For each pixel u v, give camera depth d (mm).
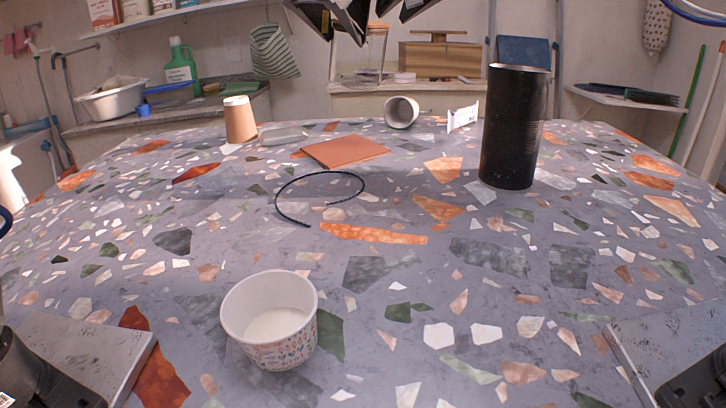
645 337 238
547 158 649
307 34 1392
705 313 245
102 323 281
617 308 289
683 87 1272
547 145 720
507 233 421
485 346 270
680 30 1213
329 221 460
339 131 827
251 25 1355
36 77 1351
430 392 235
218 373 247
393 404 227
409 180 567
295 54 1435
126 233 436
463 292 332
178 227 451
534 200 495
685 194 496
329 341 283
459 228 436
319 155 664
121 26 1086
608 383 219
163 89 1163
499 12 1347
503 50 1389
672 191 509
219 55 1414
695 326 235
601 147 715
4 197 1133
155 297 323
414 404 226
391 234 429
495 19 1364
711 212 435
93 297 314
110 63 1369
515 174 498
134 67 1403
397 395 234
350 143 722
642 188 522
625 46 1395
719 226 397
